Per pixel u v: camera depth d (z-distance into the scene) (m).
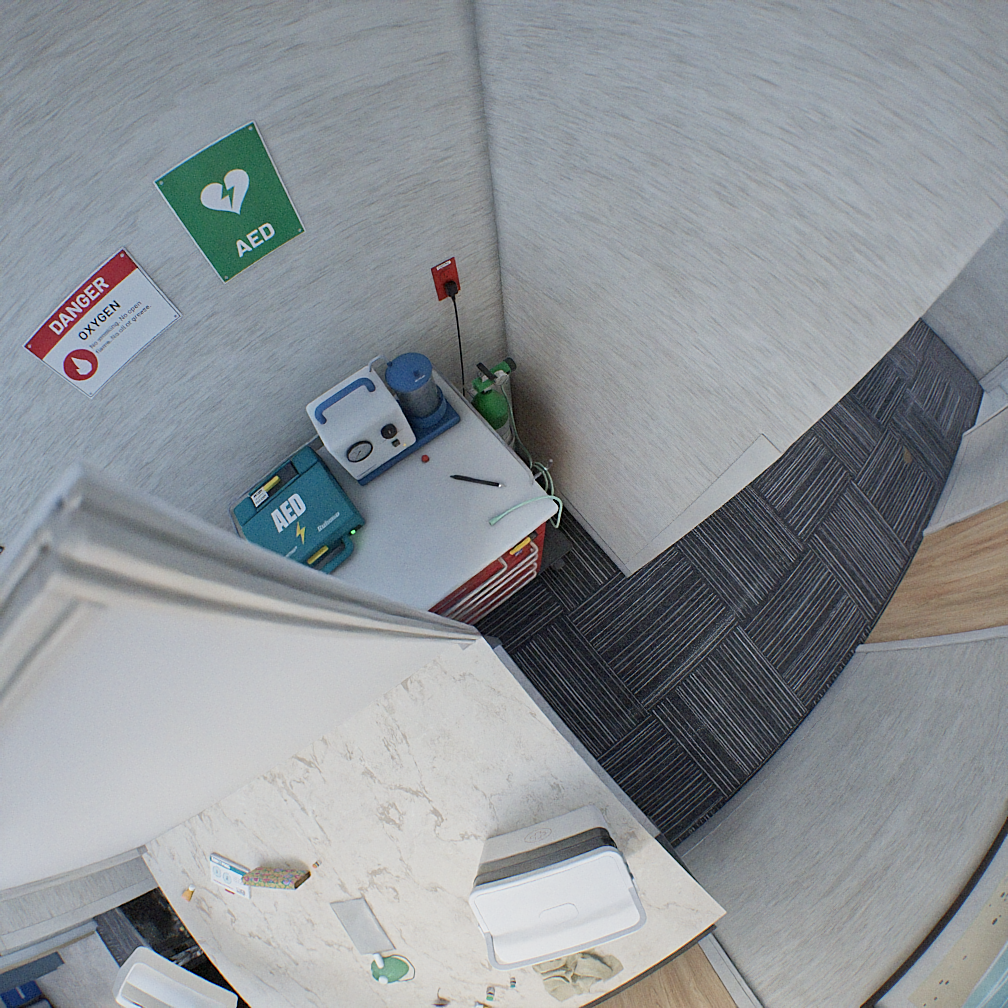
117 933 1.044
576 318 0.933
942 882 0.359
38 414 0.472
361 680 0.654
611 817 0.849
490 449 1.035
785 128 0.288
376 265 0.814
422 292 0.964
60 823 0.248
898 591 1.655
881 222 0.274
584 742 1.615
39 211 0.275
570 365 1.110
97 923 1.041
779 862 0.886
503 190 0.795
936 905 0.320
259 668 0.317
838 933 0.471
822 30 0.167
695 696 1.645
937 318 2.268
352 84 0.457
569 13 0.342
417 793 0.902
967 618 1.007
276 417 0.958
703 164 0.411
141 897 1.047
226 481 0.987
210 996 0.399
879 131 0.206
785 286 0.443
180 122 0.342
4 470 0.460
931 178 0.194
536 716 0.965
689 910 0.711
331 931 0.727
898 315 0.324
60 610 0.093
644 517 1.324
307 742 0.894
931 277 0.260
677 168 0.448
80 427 0.565
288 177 0.535
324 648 0.392
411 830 0.862
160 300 0.537
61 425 0.527
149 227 0.434
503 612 1.853
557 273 0.869
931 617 1.243
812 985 0.374
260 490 0.944
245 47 0.308
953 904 0.278
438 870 0.815
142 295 0.504
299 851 0.832
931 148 0.174
